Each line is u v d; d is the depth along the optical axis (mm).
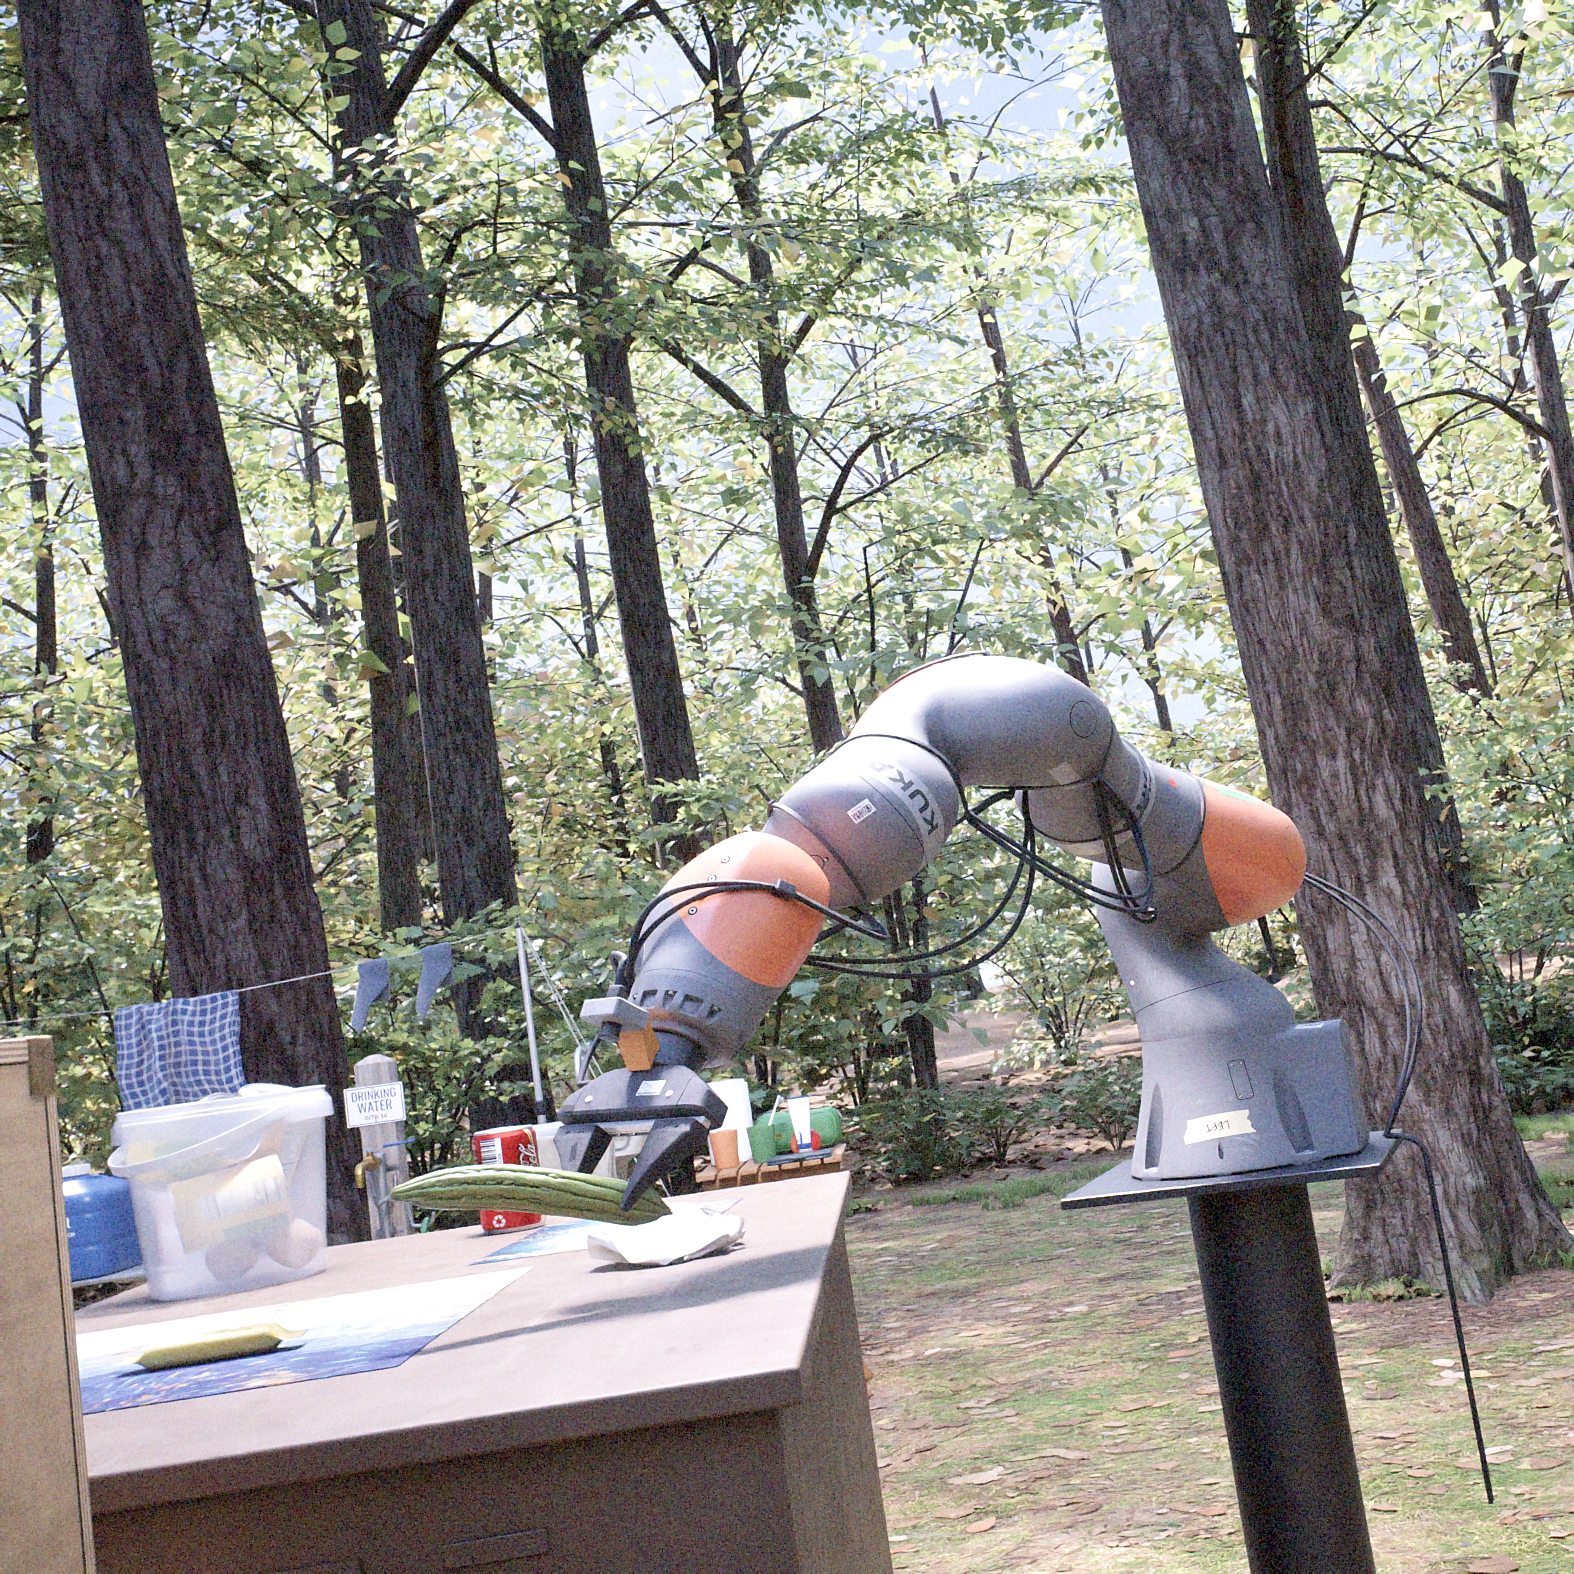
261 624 8513
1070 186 22584
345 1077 8302
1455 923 5709
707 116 12571
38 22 8567
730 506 25317
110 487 8328
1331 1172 2021
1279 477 5749
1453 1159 5450
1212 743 27274
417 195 11555
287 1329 1577
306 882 8332
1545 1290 5201
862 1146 11884
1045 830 2045
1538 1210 5563
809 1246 1659
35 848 33969
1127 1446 4141
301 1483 1089
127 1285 10565
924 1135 10599
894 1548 3620
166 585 8256
